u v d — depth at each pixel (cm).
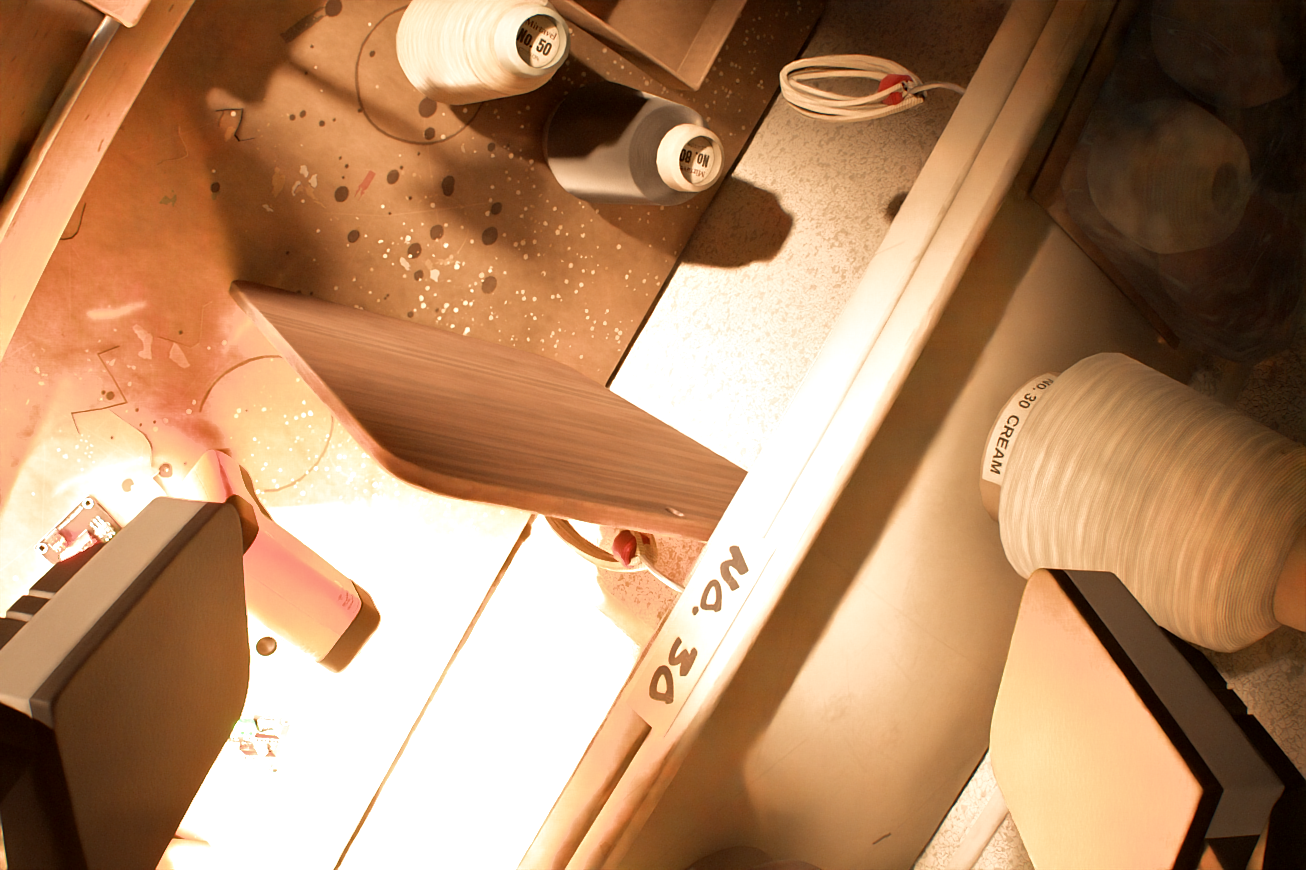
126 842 7.1
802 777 34.1
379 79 53.8
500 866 56.8
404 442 33.2
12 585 51.3
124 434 52.5
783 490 29.9
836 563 31.7
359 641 46.6
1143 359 36.9
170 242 50.9
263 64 50.4
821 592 31.7
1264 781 6.2
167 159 49.5
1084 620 8.4
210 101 49.7
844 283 56.0
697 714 29.0
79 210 47.9
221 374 54.3
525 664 62.3
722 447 57.8
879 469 31.4
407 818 64.6
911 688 35.5
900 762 36.7
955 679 36.7
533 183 60.1
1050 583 9.2
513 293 61.6
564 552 63.9
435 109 55.8
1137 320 36.1
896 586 33.4
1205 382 39.1
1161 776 6.7
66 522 51.9
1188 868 6.4
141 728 7.5
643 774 29.3
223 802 61.6
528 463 36.2
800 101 41.9
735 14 59.8
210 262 52.2
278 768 62.7
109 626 7.0
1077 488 29.5
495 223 59.7
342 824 66.5
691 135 50.9
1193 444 27.7
